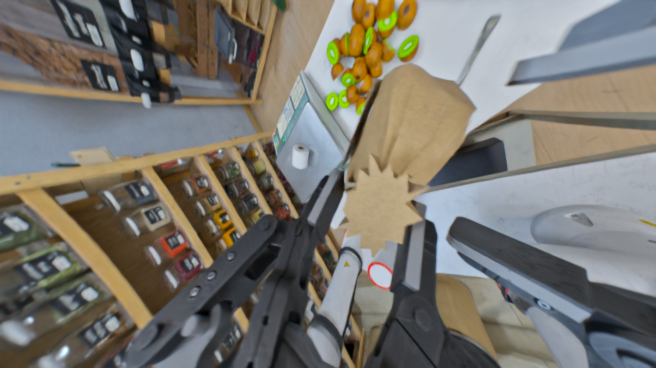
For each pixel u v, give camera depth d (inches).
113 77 36.70
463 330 38.67
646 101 33.25
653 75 32.44
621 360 2.43
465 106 3.00
